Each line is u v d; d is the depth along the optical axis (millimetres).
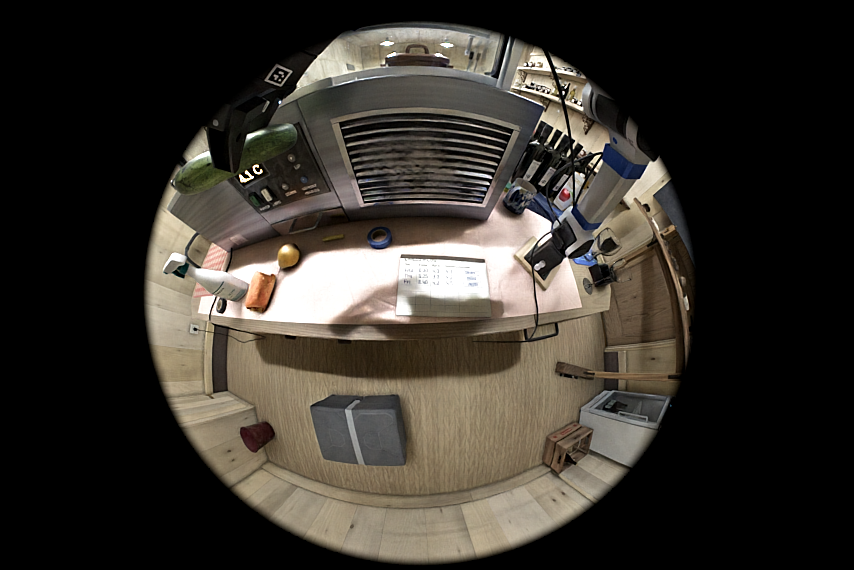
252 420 594
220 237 261
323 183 241
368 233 355
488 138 168
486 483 595
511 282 347
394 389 877
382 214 368
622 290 805
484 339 996
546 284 335
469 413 830
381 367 920
